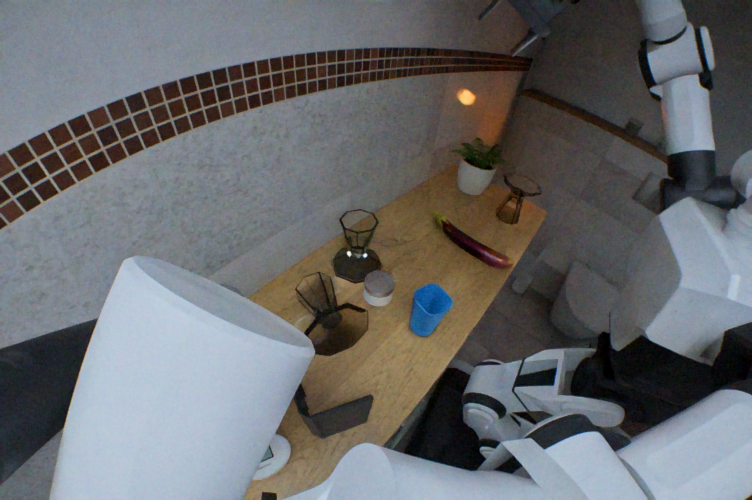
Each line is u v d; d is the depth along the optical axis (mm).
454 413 1133
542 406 610
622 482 122
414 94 600
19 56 126
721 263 205
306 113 427
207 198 387
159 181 313
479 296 628
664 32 252
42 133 176
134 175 282
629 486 119
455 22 532
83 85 186
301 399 322
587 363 540
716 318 206
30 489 325
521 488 121
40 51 138
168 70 242
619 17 739
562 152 1209
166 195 332
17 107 149
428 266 676
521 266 1819
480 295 630
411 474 97
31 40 126
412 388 490
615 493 118
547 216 1482
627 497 113
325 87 418
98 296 322
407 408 468
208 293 75
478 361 1496
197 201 376
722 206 296
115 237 304
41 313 260
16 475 293
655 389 344
